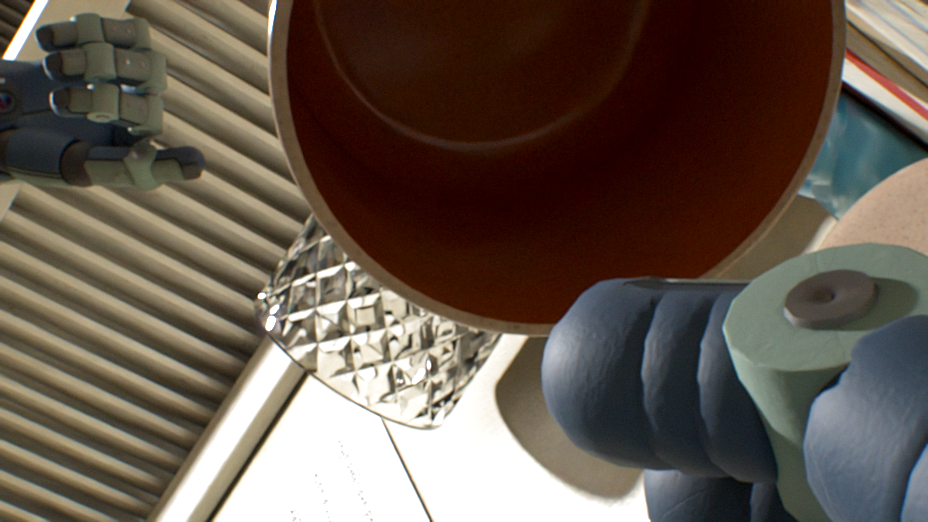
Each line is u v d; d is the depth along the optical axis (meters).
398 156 0.255
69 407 1.084
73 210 1.026
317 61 0.249
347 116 0.252
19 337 1.070
